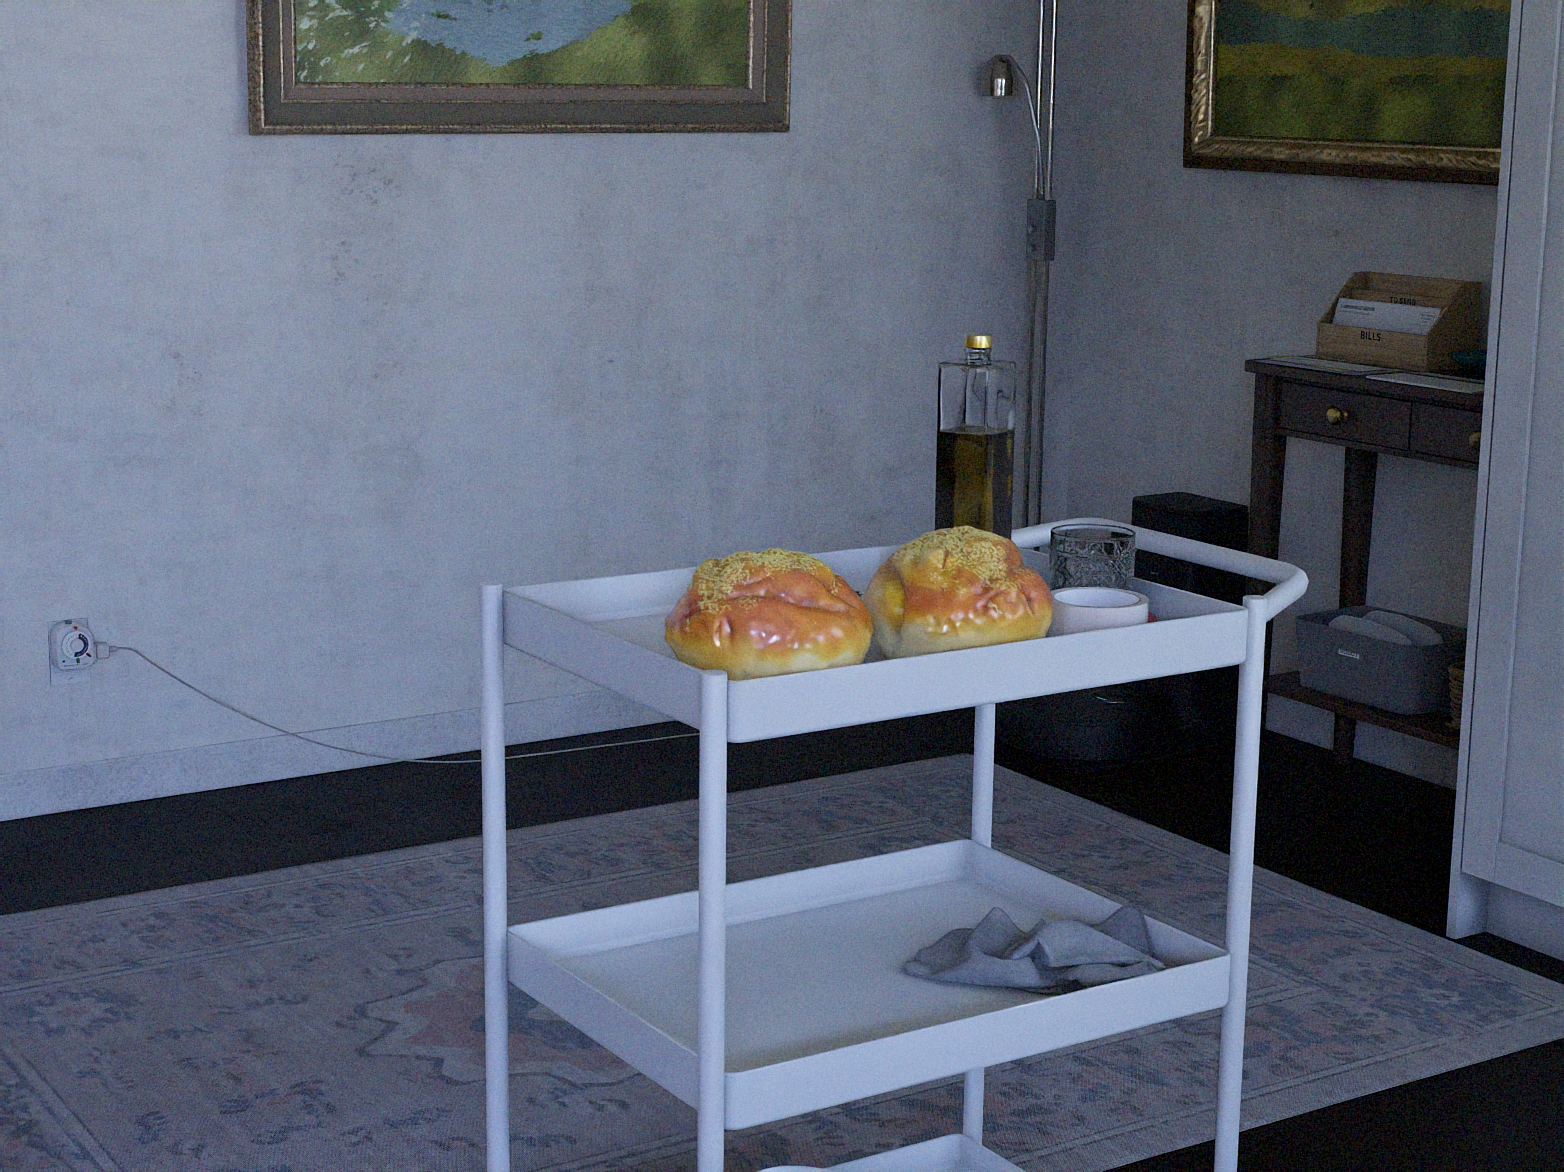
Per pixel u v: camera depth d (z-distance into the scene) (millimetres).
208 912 3903
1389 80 4607
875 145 5124
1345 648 4496
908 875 2619
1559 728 3653
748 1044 2193
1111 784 4680
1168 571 4926
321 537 4615
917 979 2355
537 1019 3481
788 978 2353
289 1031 3428
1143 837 4342
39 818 4393
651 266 4890
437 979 3629
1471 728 3792
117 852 4210
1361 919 3933
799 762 4804
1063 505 5569
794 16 4964
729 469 5073
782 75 4898
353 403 4602
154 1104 3183
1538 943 3809
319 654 4655
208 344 4432
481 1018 3483
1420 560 4696
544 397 4814
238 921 3864
